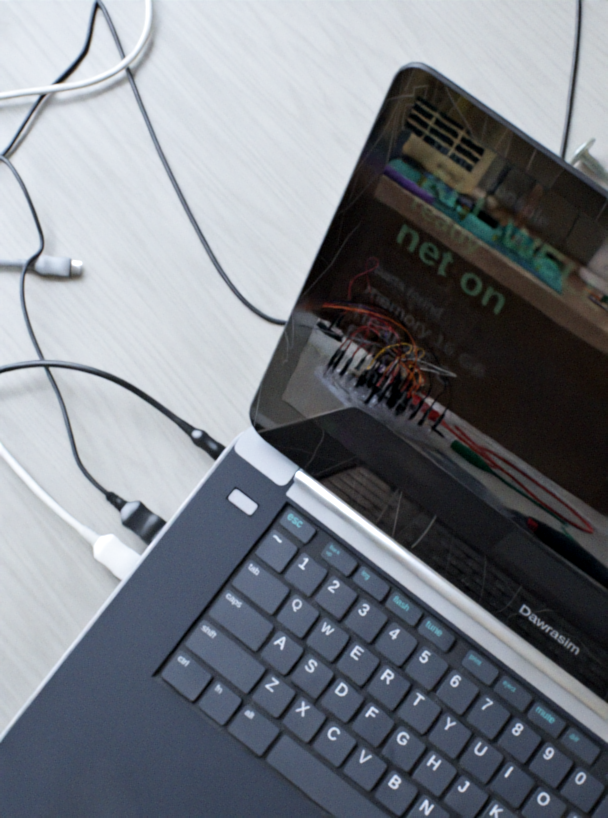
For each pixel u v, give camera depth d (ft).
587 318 2.762
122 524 3.256
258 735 3.128
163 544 3.221
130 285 3.416
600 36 3.544
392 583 3.202
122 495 3.306
